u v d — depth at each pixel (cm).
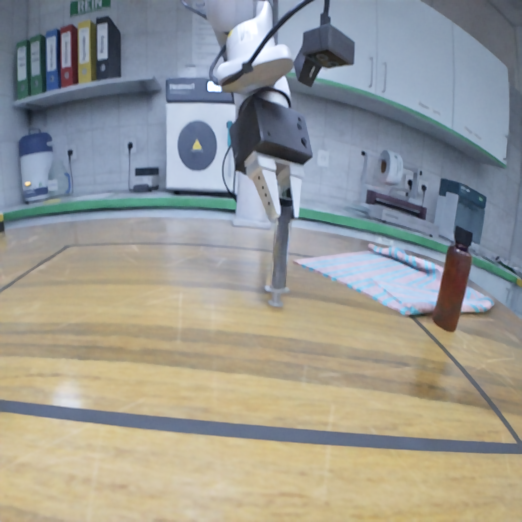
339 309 39.4
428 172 158.7
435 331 36.7
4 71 138.5
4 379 26.0
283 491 17.4
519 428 20.6
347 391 24.9
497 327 42.8
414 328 36.6
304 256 61.8
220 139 130.3
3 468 18.3
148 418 22.2
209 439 20.7
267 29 30.0
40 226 98.3
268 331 33.1
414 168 149.9
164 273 48.3
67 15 143.7
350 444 20.1
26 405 23.2
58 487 17.5
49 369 27.2
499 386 26.4
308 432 21.1
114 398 24.0
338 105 154.7
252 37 29.6
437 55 100.2
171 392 24.6
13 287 46.3
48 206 148.4
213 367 27.4
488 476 16.9
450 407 23.3
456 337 35.9
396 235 132.5
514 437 19.7
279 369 27.3
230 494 17.4
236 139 33.8
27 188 171.5
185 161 136.2
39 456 19.3
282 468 18.7
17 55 134.7
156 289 42.6
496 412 22.6
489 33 106.2
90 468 18.7
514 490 15.4
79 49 134.5
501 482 16.2
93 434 20.9
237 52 31.1
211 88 120.0
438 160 152.7
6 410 22.7
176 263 52.9
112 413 22.6
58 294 42.2
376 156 150.4
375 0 97.0
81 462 19.0
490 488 16.0
